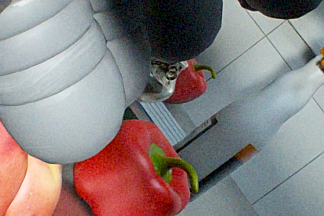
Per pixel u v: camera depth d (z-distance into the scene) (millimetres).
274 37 1196
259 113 752
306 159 1157
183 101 1100
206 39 148
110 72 100
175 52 147
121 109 103
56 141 98
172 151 580
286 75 777
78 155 101
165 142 578
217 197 988
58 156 101
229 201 1038
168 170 566
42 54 93
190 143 764
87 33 97
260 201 1170
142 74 128
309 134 1160
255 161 1180
